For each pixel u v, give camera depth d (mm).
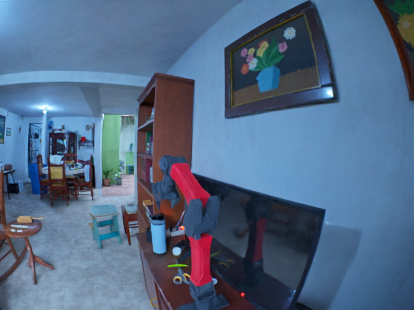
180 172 584
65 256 1367
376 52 296
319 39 454
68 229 2004
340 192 454
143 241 1002
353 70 390
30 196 2835
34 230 922
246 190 535
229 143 985
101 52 1387
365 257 324
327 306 378
